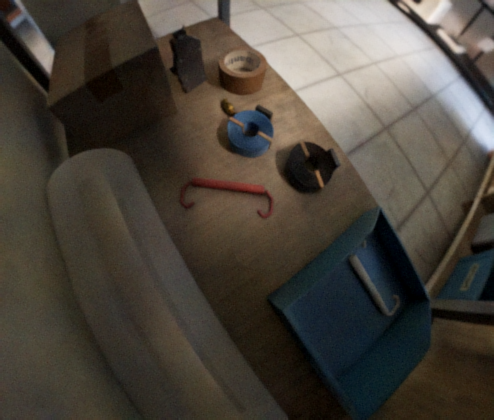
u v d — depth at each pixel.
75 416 0.127
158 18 0.856
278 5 0.917
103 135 0.331
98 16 0.273
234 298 0.309
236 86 0.378
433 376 0.240
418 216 0.632
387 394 0.182
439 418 0.163
